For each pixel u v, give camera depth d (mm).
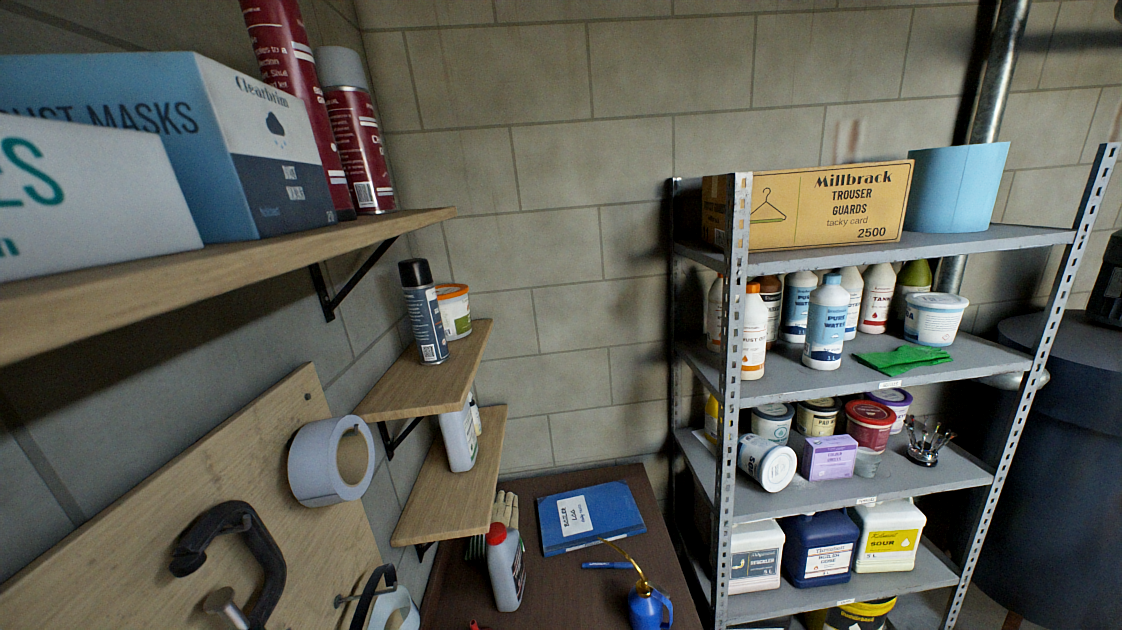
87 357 331
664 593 840
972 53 1129
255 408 477
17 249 167
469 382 809
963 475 1120
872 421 1179
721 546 1071
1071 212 1335
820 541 1177
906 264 1196
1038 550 1261
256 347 515
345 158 610
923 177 981
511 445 1382
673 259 1186
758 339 960
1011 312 1442
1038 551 1262
